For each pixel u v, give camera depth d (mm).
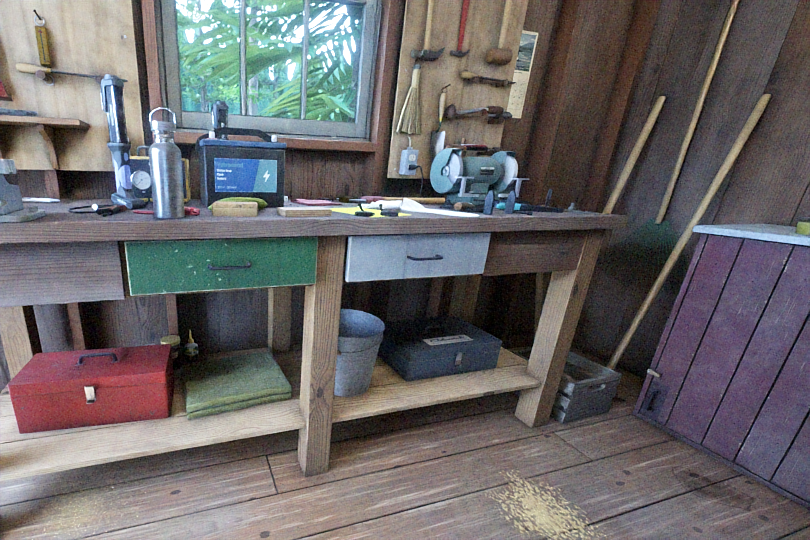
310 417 1167
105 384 1111
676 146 1743
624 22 1845
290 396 1304
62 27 1160
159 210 853
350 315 1477
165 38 1311
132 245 840
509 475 1273
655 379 1540
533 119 1871
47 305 1496
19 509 1100
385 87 1519
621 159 1963
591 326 2161
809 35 1360
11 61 1151
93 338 1589
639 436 1487
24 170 1333
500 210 1312
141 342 1655
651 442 1454
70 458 1017
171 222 831
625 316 1990
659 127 1800
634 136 1901
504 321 2146
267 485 1207
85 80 1218
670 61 1745
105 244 841
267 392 1264
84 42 1187
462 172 1435
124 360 1202
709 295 1365
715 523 1115
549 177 2015
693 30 1662
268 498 1159
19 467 982
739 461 1316
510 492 1206
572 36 1688
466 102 1628
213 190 1111
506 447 1406
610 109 1965
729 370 1326
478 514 1124
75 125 1156
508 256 1194
